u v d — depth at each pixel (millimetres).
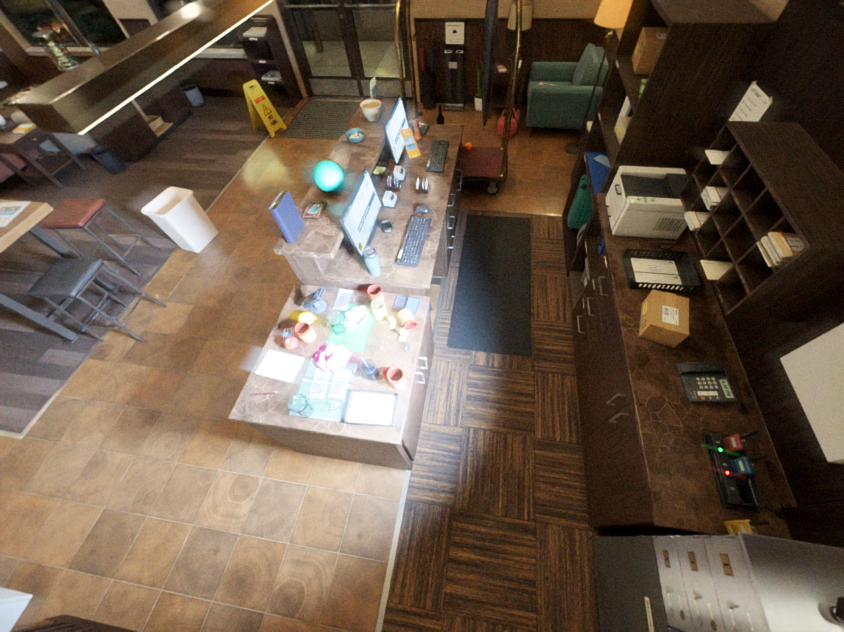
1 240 2270
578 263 2863
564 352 2637
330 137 4639
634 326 1710
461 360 2633
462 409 2411
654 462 1349
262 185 4065
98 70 656
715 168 1521
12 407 2556
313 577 1899
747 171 1232
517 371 2562
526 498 2079
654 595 1250
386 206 2325
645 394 1508
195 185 4119
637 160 2110
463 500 2086
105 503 2155
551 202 3675
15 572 1966
